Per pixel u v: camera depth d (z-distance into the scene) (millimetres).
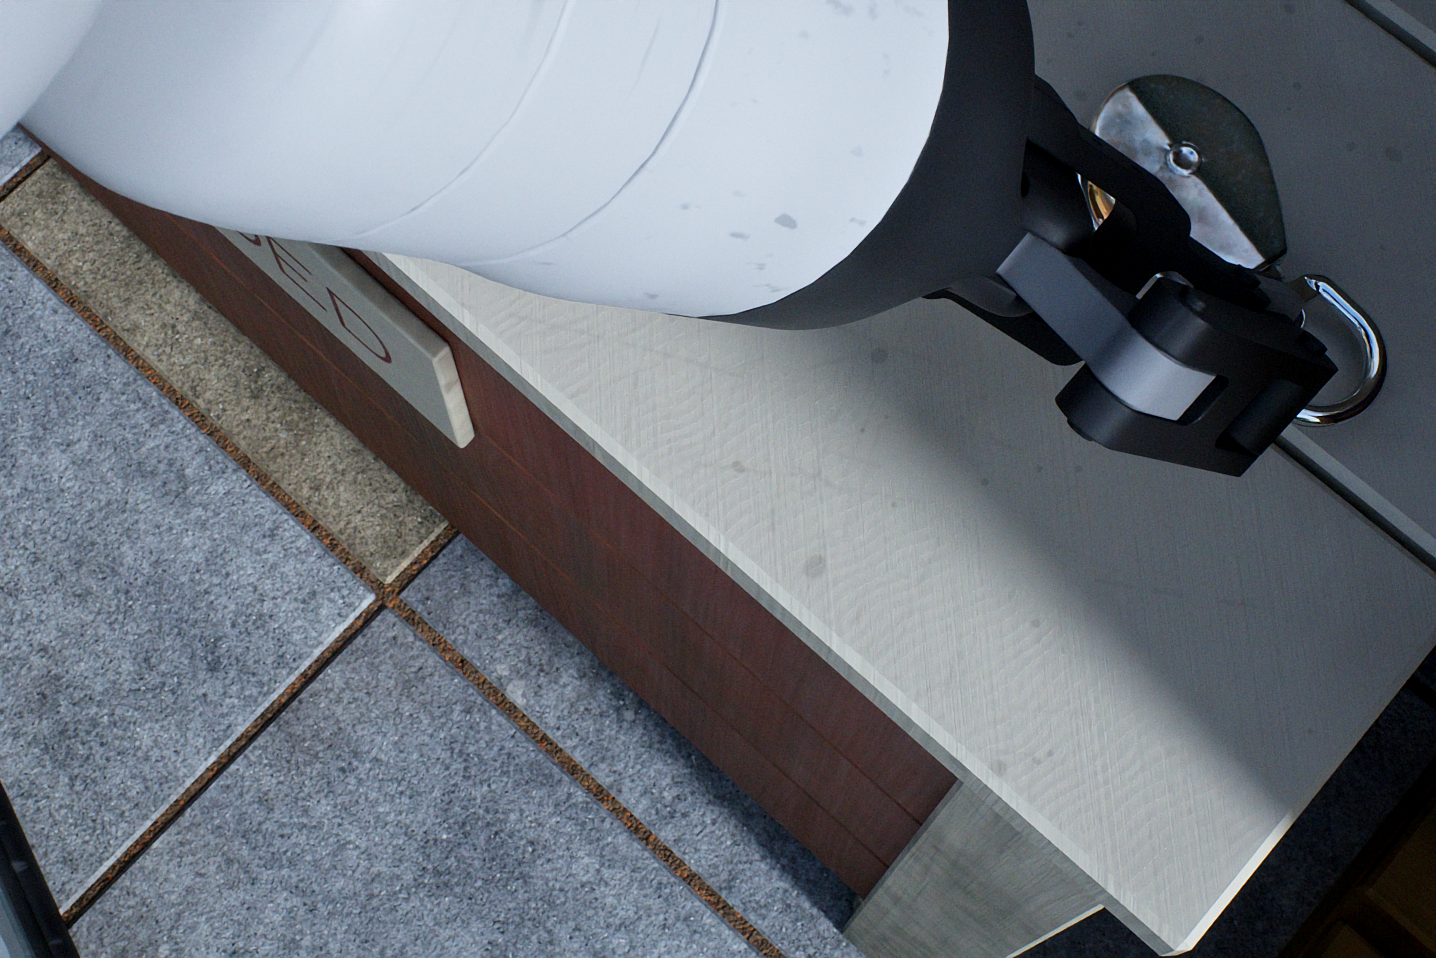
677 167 239
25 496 1005
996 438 468
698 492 463
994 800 449
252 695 971
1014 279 316
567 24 210
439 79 200
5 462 1011
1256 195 466
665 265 256
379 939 933
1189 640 452
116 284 1044
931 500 463
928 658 450
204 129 197
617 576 753
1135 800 440
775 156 248
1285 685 448
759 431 468
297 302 815
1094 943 933
